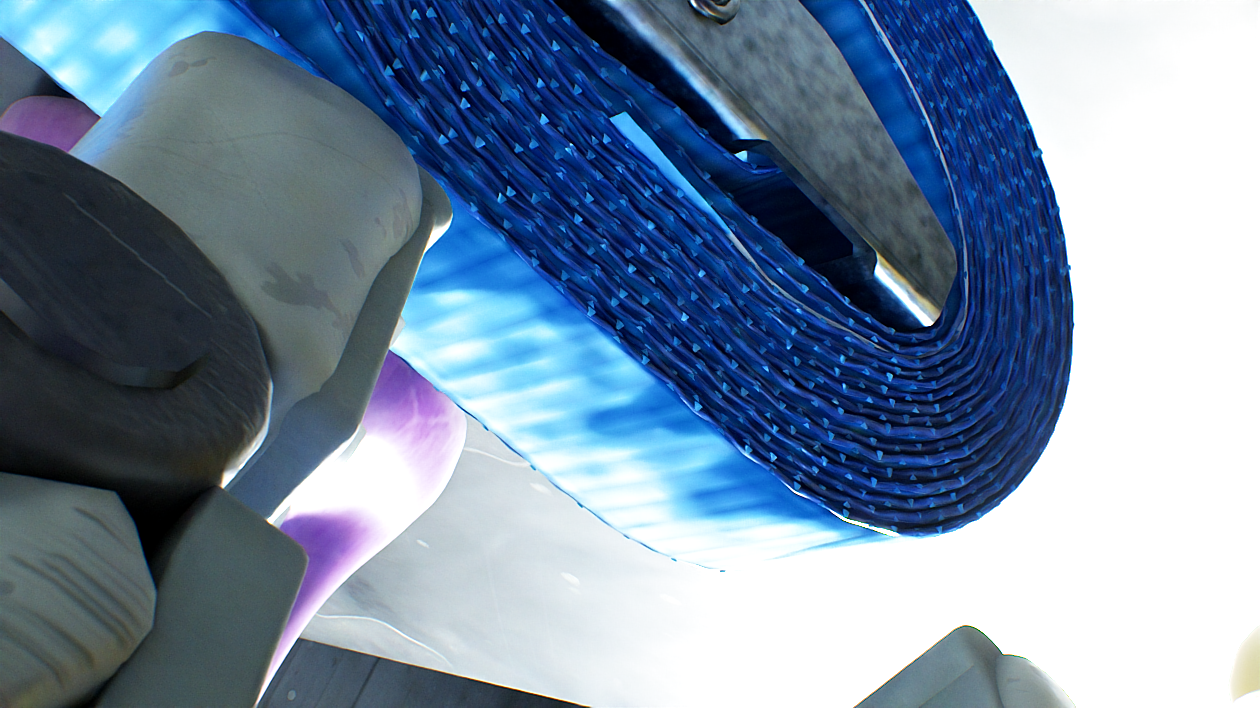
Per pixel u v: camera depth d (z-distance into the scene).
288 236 0.052
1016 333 0.146
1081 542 0.234
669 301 0.118
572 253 0.113
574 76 0.116
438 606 0.392
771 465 0.122
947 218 0.143
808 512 0.127
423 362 0.129
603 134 0.118
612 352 0.115
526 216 0.111
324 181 0.056
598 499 0.138
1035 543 0.240
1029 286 0.149
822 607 0.294
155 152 0.052
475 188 0.109
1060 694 0.077
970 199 0.145
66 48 0.111
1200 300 0.177
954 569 0.259
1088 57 0.154
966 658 0.077
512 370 0.124
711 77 0.122
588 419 0.126
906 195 0.135
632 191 0.118
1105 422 0.205
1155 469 0.210
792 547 0.137
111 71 0.111
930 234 0.136
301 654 2.337
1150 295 0.180
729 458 0.122
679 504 0.133
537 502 0.308
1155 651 0.254
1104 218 0.173
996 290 0.146
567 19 0.116
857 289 0.135
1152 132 0.159
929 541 0.254
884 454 0.131
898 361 0.134
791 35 0.129
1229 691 0.180
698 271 0.120
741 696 0.356
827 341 0.129
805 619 0.303
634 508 0.136
